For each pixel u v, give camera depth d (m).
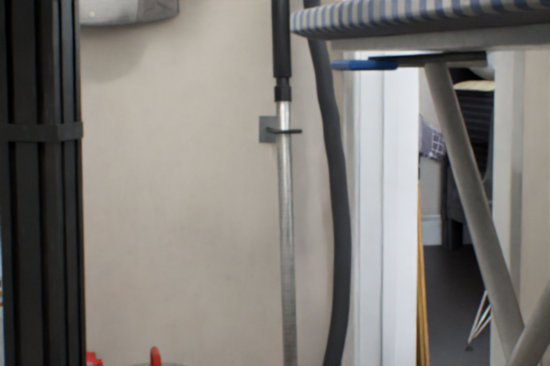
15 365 1.144
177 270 2.656
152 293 2.651
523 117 1.657
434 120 5.459
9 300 1.136
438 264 4.975
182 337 2.674
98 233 2.615
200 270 2.665
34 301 1.129
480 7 0.612
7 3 1.113
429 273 4.767
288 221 2.574
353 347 2.612
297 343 2.725
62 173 1.133
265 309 2.702
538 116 1.605
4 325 1.140
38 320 1.130
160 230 2.639
